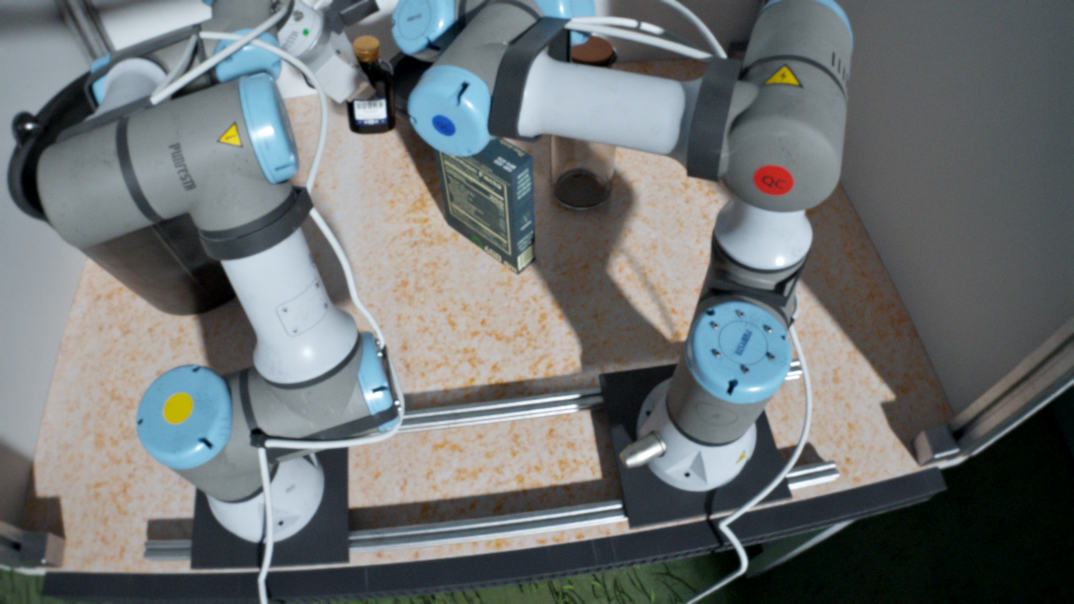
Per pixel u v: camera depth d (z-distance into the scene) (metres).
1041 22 0.490
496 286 0.822
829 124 0.337
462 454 0.692
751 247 0.537
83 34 0.829
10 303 0.664
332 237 0.478
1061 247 0.514
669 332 0.781
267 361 0.470
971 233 0.650
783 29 0.388
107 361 0.752
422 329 0.785
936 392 0.726
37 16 0.726
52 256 0.764
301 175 0.942
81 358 0.753
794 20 0.391
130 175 0.348
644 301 0.808
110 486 0.654
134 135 0.348
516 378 0.746
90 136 0.347
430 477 0.676
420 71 0.987
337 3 0.646
